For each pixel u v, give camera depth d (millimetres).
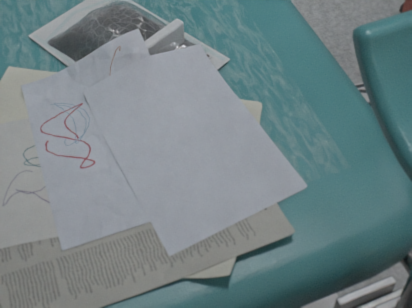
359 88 1384
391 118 365
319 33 1597
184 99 678
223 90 692
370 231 561
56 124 666
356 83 1462
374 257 553
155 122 655
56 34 774
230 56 735
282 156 624
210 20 785
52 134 656
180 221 572
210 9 801
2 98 700
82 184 607
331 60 731
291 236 559
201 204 584
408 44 377
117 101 675
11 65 741
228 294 524
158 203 587
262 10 796
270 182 601
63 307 517
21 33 783
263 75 710
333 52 1543
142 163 621
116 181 608
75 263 547
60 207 589
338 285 556
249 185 599
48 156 634
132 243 559
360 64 379
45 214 585
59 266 546
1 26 796
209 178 606
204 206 582
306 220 570
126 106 670
